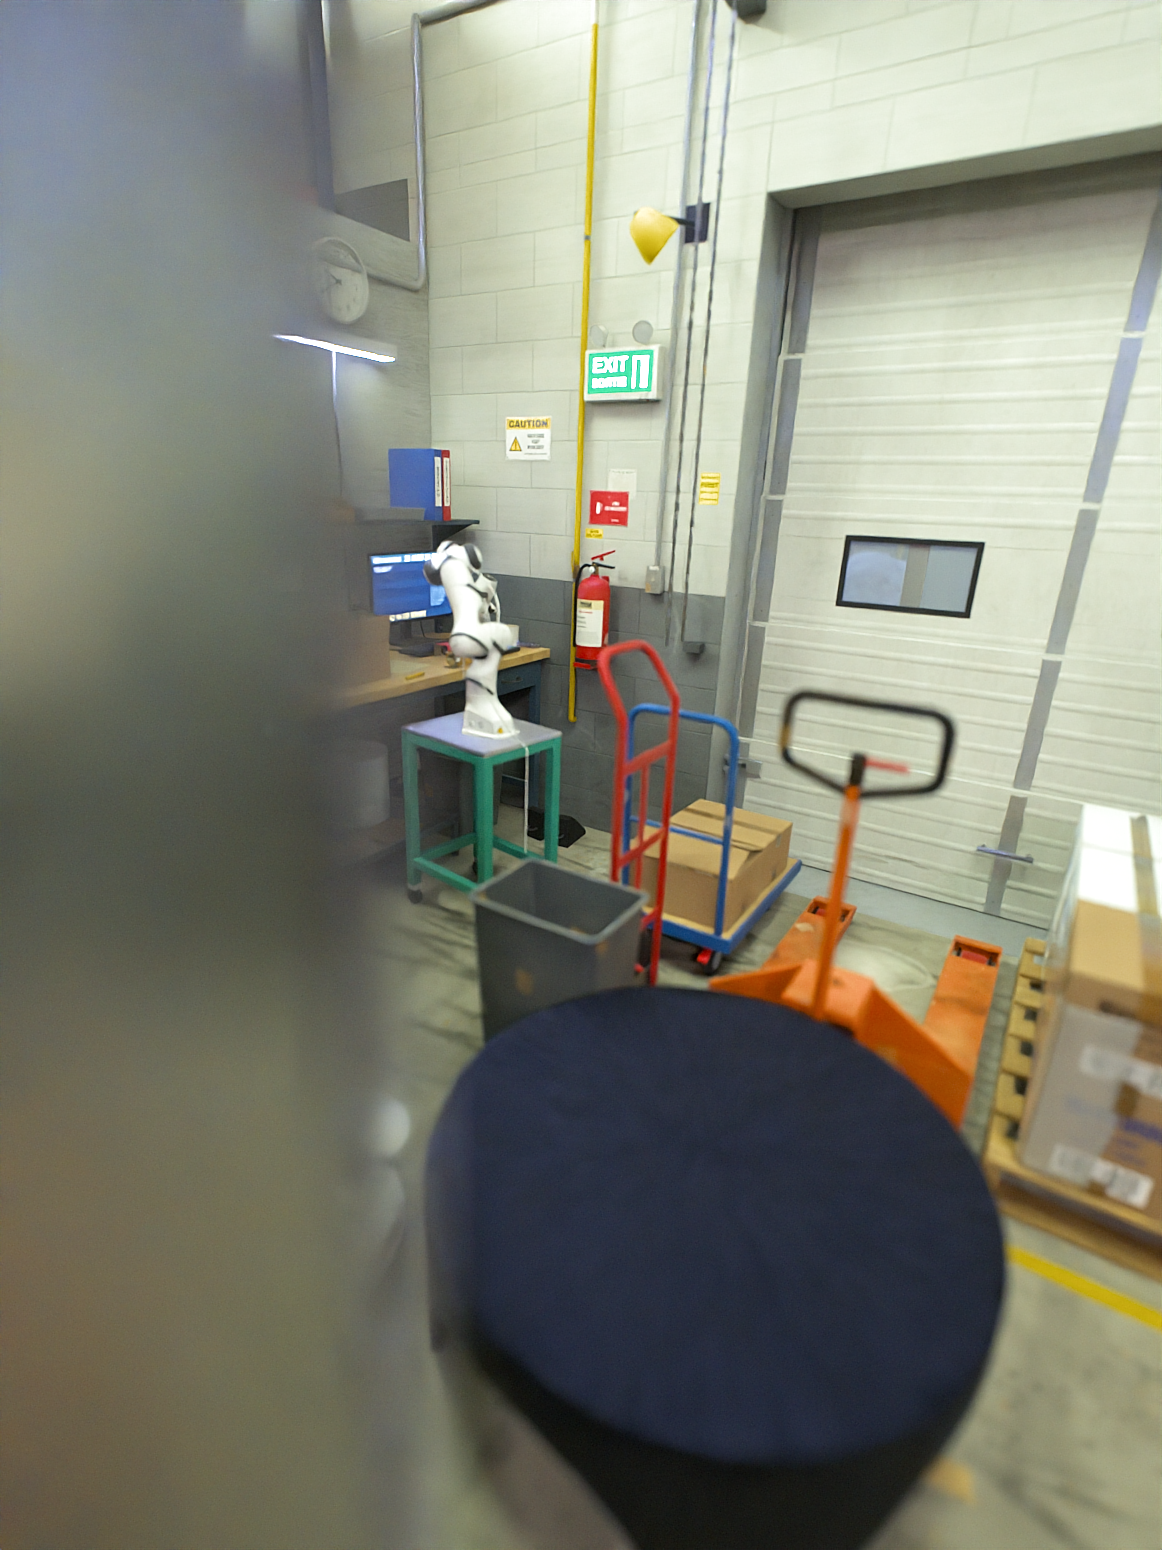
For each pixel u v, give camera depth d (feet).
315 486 0.583
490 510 12.470
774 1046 5.641
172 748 0.531
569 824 12.200
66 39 0.404
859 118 8.570
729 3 8.640
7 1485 0.545
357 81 0.499
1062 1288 5.641
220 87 0.471
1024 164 8.281
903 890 11.253
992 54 7.863
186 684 0.530
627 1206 4.328
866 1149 4.770
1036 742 9.928
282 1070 0.678
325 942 0.689
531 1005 6.664
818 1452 3.254
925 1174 4.612
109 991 0.530
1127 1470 4.601
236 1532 0.756
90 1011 0.521
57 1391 0.562
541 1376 3.489
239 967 0.616
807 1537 3.410
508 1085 5.175
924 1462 3.521
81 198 0.423
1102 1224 6.091
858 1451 3.268
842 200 9.386
